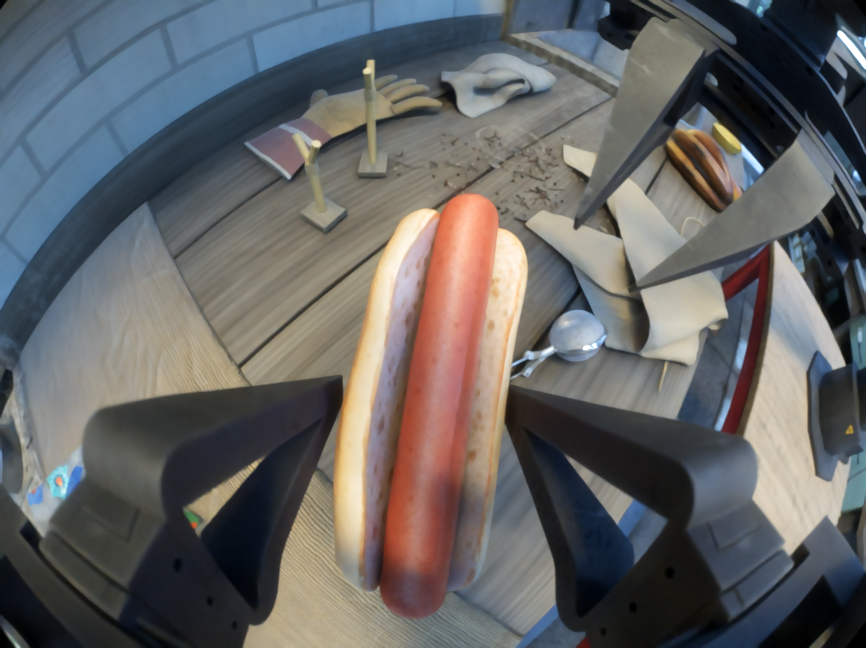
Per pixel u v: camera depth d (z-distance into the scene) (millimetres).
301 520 190
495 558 191
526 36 586
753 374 255
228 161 331
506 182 338
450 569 79
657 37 56
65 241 214
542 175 350
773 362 248
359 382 86
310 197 309
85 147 198
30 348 196
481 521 81
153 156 268
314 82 379
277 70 320
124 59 166
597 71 535
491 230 96
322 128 337
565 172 358
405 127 369
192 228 286
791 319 282
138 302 242
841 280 1064
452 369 85
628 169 85
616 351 264
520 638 159
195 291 257
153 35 174
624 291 272
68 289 238
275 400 61
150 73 212
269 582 50
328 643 148
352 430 82
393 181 325
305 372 237
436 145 357
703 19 675
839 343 662
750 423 216
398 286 93
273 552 54
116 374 211
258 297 260
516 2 494
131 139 254
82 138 188
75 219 214
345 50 367
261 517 58
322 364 241
